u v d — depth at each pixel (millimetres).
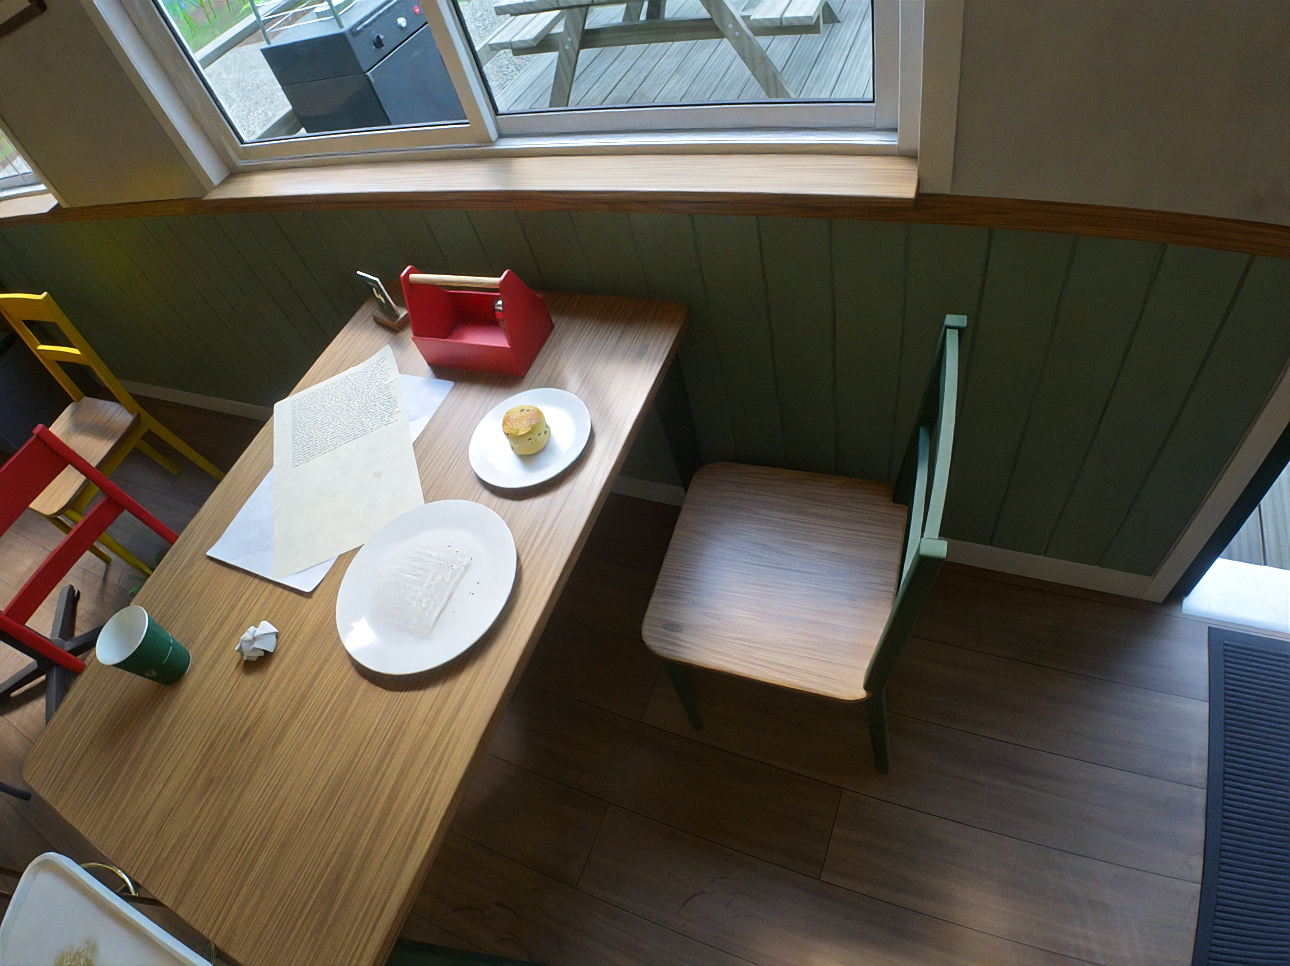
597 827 1437
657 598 1216
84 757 927
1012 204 898
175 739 914
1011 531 1443
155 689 973
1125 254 885
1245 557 1437
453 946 1349
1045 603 1499
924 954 1168
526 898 1380
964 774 1336
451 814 791
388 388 1261
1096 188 839
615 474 1044
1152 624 1411
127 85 1339
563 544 966
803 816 1362
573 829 1445
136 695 974
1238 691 1279
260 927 736
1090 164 818
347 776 830
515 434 1039
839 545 1198
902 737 1407
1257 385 946
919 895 1228
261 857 788
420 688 882
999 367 1123
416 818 781
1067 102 773
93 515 1392
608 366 1164
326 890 749
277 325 1920
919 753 1381
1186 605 1410
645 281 1272
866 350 1204
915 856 1270
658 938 1285
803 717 1479
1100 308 964
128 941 753
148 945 746
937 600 1564
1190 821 1175
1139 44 689
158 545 2271
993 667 1446
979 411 1216
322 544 1067
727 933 1265
